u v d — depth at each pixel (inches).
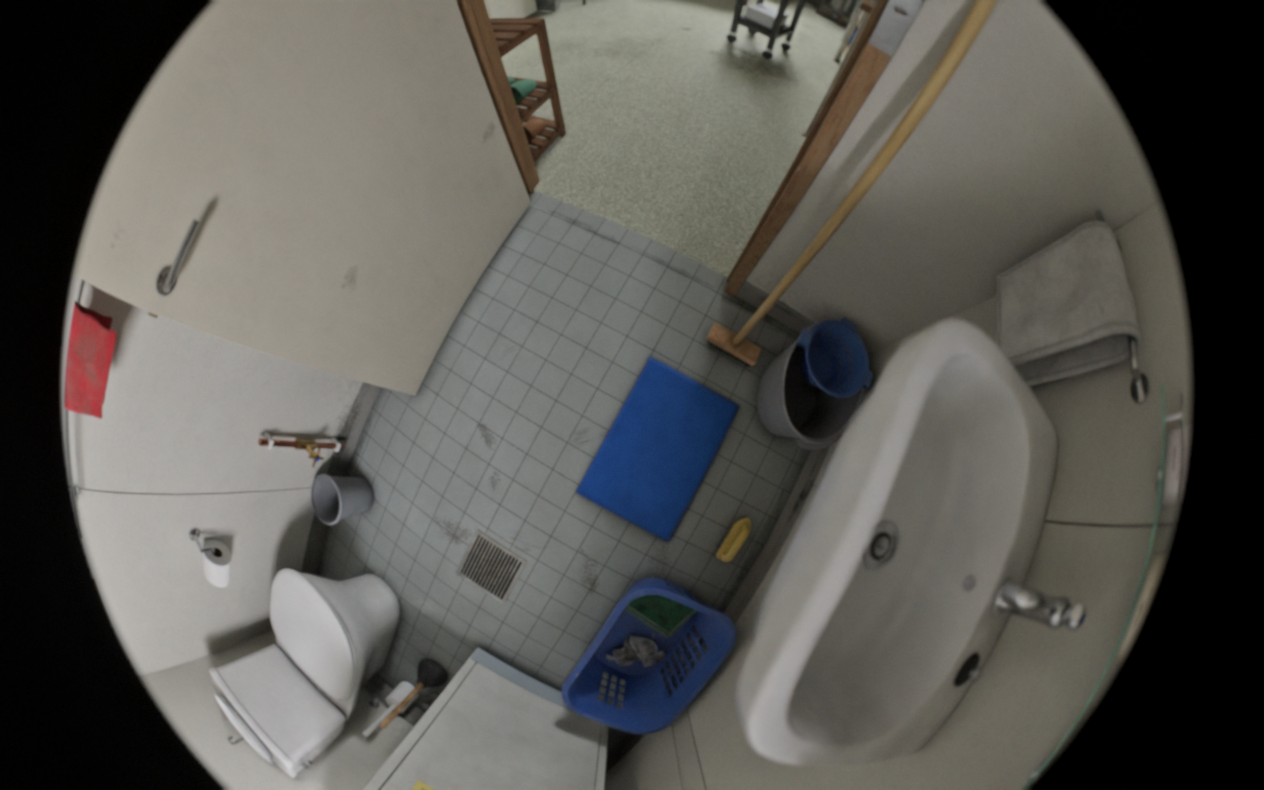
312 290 21.66
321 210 18.70
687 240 48.73
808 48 60.40
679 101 53.96
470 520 42.82
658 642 40.06
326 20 7.28
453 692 27.73
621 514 42.68
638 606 40.15
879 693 9.60
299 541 35.05
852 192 18.13
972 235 16.02
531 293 47.52
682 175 50.70
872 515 8.64
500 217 44.37
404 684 36.99
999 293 14.30
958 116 9.67
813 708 9.69
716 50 57.98
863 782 7.54
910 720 6.95
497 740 23.61
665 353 46.15
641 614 39.81
